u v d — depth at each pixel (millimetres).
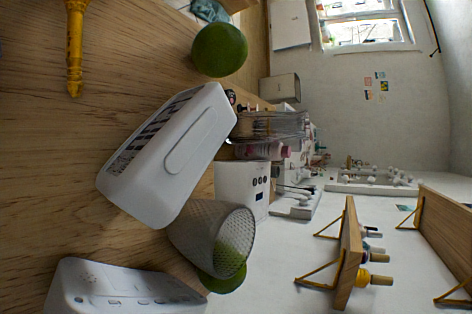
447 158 1255
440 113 1275
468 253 151
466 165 943
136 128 145
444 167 1279
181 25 175
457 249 182
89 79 101
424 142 1419
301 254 378
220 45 158
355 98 1848
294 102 2148
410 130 1509
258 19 2191
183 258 194
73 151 95
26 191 63
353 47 1776
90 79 101
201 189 226
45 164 76
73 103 92
